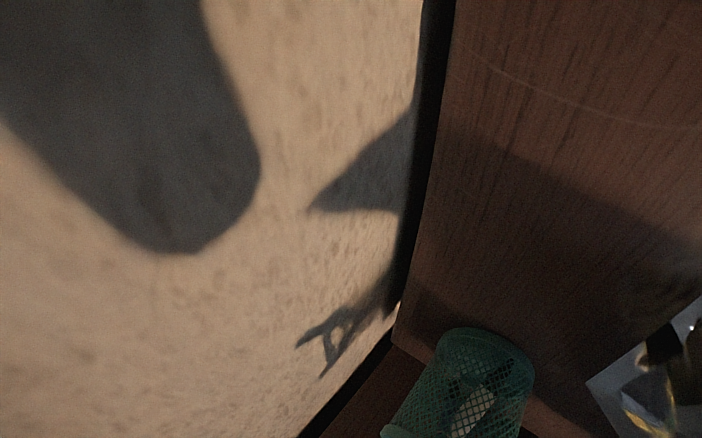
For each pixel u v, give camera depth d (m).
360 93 0.096
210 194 0.065
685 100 0.057
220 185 0.066
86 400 0.053
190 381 0.083
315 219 0.108
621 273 0.091
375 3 0.079
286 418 0.182
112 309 0.053
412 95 0.129
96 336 0.051
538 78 0.082
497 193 0.118
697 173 0.061
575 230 0.098
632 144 0.071
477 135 0.111
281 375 0.142
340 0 0.068
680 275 0.075
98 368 0.054
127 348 0.059
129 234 0.051
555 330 0.128
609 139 0.075
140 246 0.054
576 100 0.077
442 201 0.143
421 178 0.190
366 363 0.330
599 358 0.115
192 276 0.069
